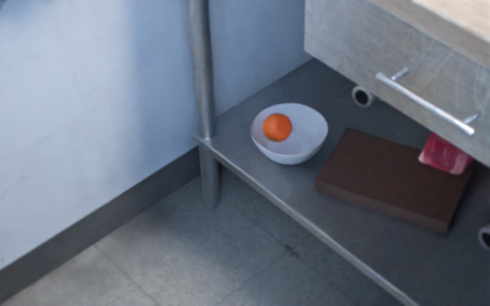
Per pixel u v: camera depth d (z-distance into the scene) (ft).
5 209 6.113
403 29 4.313
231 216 7.110
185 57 6.575
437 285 5.684
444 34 4.081
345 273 6.700
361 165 6.257
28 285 6.656
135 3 5.970
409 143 6.573
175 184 7.252
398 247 5.902
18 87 5.654
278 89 7.014
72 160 6.315
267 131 6.448
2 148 5.819
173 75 6.585
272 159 6.368
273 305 6.512
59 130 6.083
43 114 5.912
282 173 6.387
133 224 7.068
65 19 5.635
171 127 6.868
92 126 6.279
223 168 7.473
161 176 7.077
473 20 3.994
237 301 6.543
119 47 6.073
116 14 5.904
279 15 7.075
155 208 7.180
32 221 6.351
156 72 6.445
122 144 6.586
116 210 6.911
